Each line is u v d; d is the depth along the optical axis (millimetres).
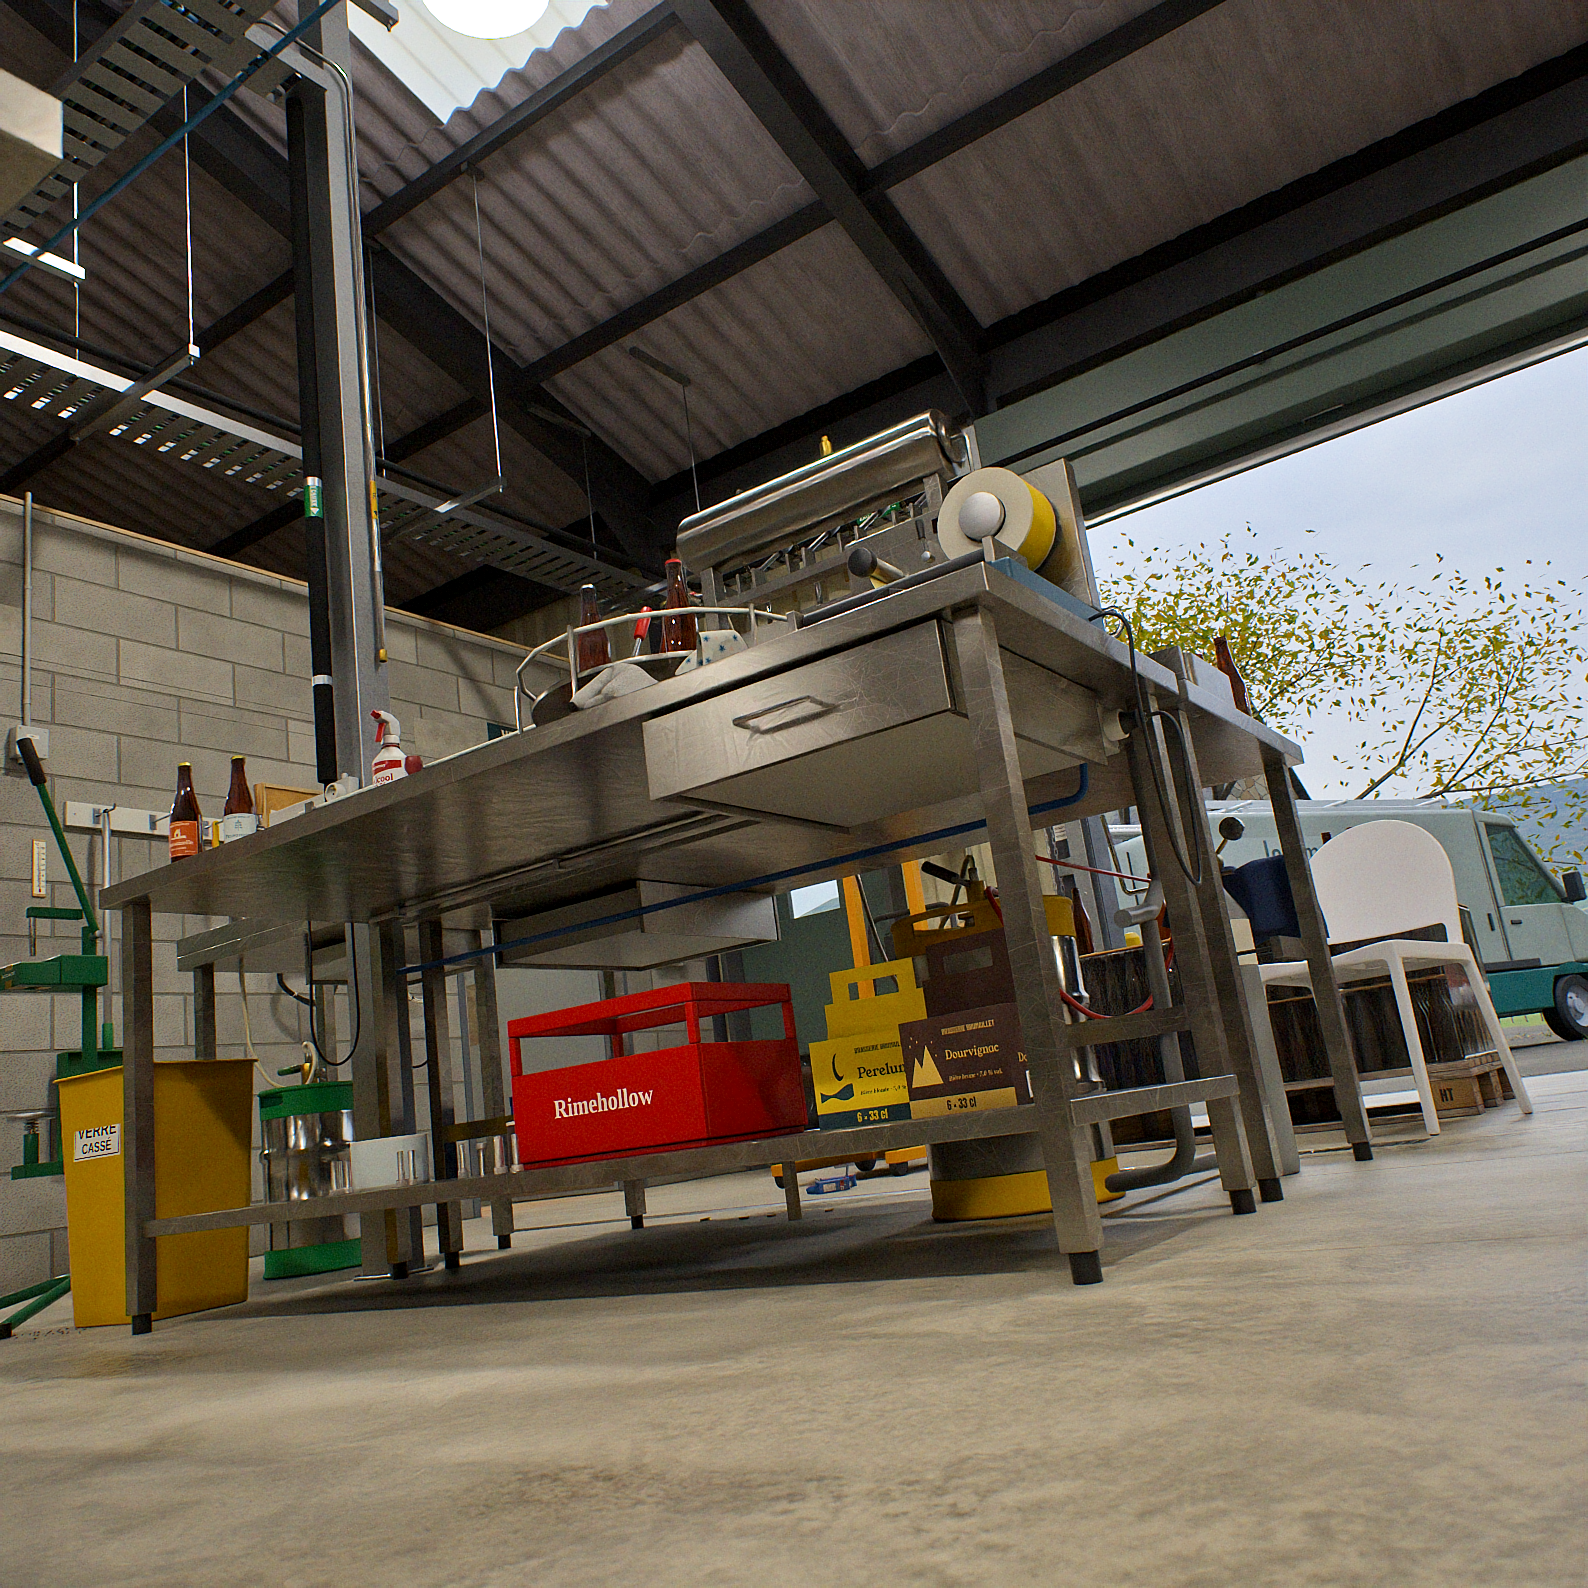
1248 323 6193
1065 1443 846
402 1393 1399
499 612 9253
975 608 1691
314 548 3491
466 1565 760
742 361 7751
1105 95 6198
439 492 8862
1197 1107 8072
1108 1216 2238
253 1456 1168
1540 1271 1211
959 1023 1877
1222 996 2198
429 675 6621
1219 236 6710
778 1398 1109
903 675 1721
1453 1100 3634
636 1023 2496
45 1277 4513
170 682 5443
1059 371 7068
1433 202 6089
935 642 1700
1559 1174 1953
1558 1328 977
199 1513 979
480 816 2385
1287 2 5777
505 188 6782
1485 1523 610
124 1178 2582
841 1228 2735
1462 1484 668
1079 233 6852
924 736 1835
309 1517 922
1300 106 6208
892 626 1727
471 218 6983
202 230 7127
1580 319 5606
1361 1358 968
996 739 1651
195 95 6386
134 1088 2602
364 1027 3232
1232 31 5935
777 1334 1452
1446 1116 3638
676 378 7547
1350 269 5961
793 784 1998
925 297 6858
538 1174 1997
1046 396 6736
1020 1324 1306
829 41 6034
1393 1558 584
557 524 9098
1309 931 2758
